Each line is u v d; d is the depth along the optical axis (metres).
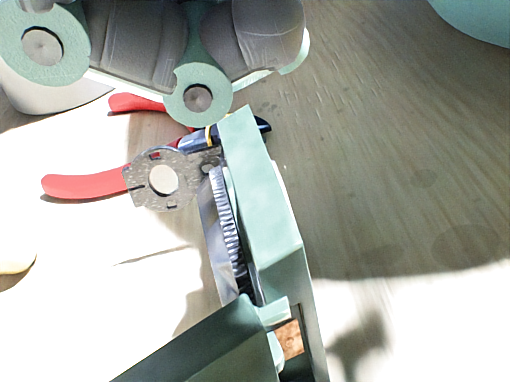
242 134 0.156
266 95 0.289
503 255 0.172
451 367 0.150
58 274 0.228
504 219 0.183
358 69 0.281
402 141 0.228
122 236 0.234
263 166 0.141
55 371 0.189
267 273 0.118
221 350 0.102
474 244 0.178
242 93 0.298
